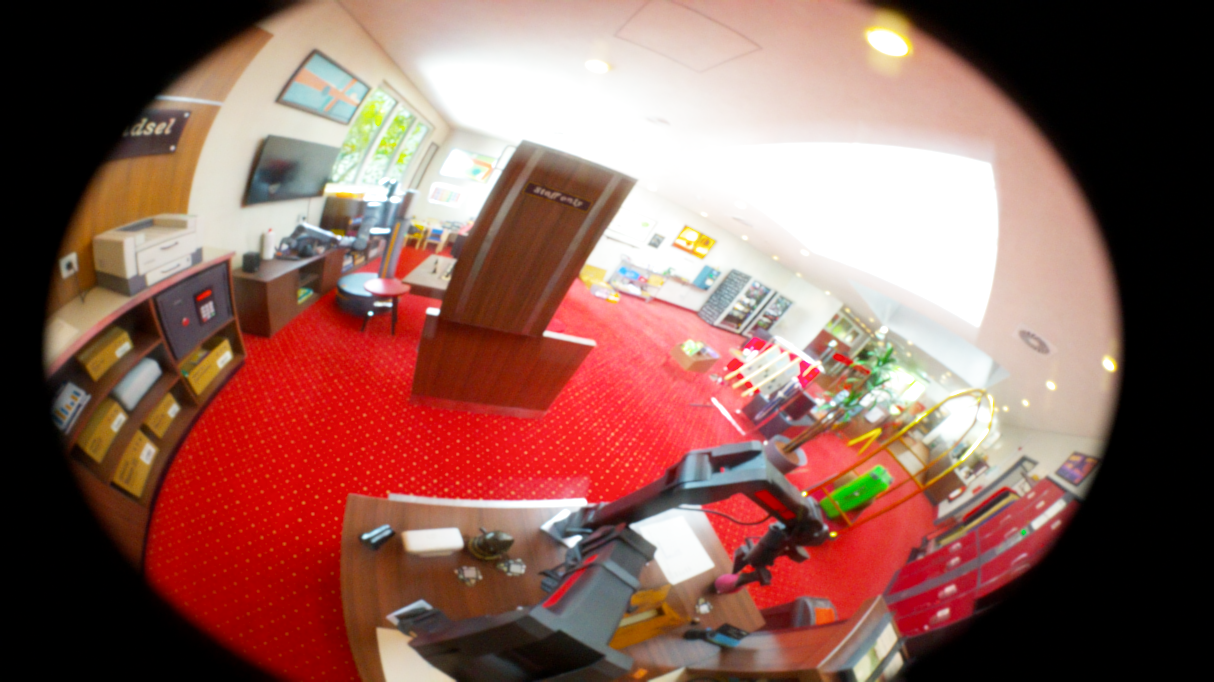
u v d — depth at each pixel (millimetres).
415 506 431
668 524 592
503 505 539
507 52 785
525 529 476
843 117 577
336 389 1306
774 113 868
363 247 1512
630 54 687
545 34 548
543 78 1189
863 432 3326
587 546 274
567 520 475
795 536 279
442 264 1895
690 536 565
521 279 1117
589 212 987
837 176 1971
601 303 4885
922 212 1432
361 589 207
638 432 2037
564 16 355
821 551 1188
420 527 391
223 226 719
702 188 3317
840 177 1951
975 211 734
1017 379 1027
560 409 1977
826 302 7181
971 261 1337
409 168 3153
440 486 1094
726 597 370
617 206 990
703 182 3009
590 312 4206
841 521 1301
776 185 2781
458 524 433
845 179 1925
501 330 1275
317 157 1101
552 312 1252
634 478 1583
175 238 292
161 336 360
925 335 4432
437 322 1185
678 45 501
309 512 650
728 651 179
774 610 540
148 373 313
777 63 401
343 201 1756
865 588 715
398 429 1288
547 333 1388
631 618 296
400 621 152
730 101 932
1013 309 659
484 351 1349
